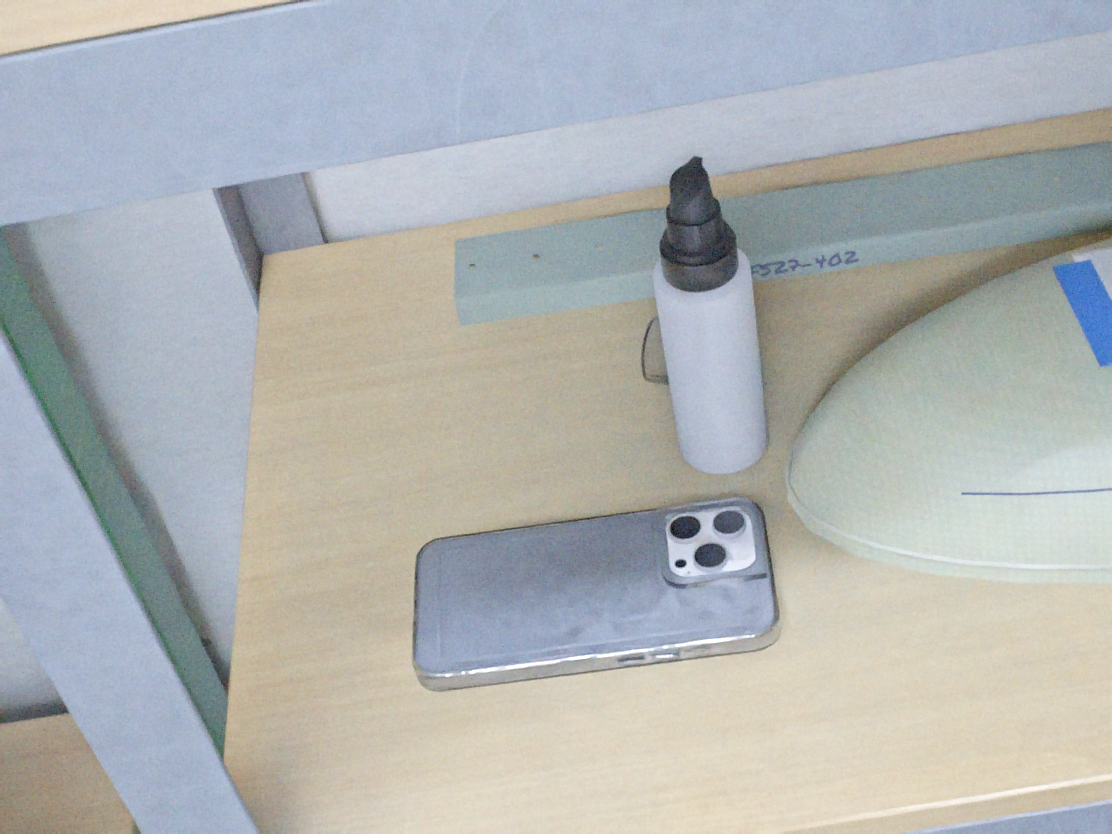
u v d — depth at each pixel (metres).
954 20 0.405
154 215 0.926
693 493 0.762
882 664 0.682
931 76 0.902
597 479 0.777
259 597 0.759
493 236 0.884
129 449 1.042
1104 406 0.671
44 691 1.194
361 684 0.716
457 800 0.669
